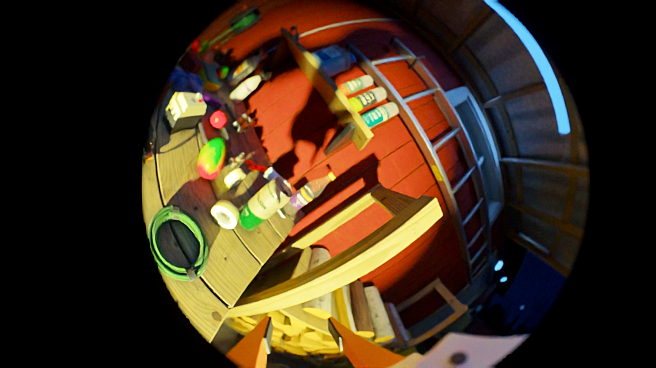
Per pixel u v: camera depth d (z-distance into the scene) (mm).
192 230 62
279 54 349
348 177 565
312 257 461
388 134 584
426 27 514
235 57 310
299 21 373
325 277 174
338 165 553
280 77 445
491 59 340
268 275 397
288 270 371
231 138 253
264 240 223
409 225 194
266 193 185
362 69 528
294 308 198
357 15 453
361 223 594
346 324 249
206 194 119
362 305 398
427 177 644
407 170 617
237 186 222
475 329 1087
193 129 98
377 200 394
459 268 813
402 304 649
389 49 540
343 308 313
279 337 170
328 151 485
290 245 463
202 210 99
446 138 559
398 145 598
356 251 197
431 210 200
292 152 507
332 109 488
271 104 458
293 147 506
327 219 510
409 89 587
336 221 485
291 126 495
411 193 631
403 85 578
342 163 555
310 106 502
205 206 108
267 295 166
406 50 470
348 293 468
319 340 197
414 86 591
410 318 784
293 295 165
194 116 80
